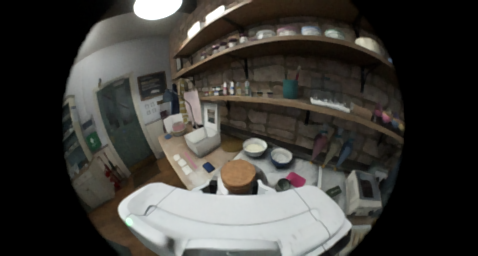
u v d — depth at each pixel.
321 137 0.366
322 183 0.344
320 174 0.379
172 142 0.926
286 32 0.253
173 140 0.964
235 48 0.416
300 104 0.341
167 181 1.343
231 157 0.689
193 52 0.936
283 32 0.263
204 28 0.468
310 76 0.423
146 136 1.595
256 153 0.594
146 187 0.061
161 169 1.597
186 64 1.202
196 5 0.573
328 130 0.450
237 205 0.066
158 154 1.870
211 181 0.122
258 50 0.432
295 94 0.396
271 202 0.066
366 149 0.217
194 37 0.575
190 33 0.584
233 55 0.523
